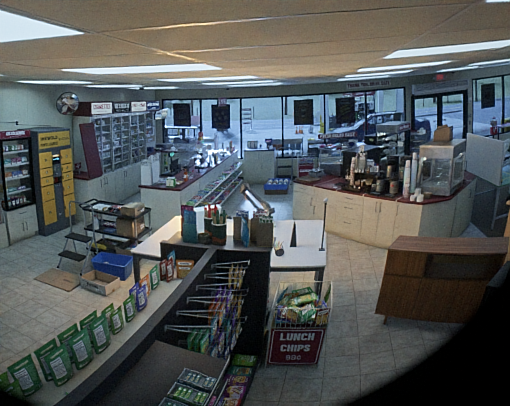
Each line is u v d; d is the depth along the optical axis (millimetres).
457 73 8011
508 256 2134
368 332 2155
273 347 1994
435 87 8028
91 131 6666
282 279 3708
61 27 1063
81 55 1849
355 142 6250
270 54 1965
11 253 4162
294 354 1920
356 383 1455
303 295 2329
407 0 810
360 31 1272
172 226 3915
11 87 5523
